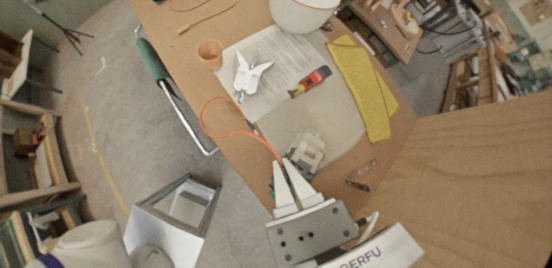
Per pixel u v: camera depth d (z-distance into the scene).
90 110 1.165
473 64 1.123
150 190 0.999
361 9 0.679
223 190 1.009
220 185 1.018
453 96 1.009
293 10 0.272
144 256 0.324
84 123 1.131
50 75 1.297
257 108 0.338
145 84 1.222
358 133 0.320
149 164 1.051
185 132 1.116
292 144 0.290
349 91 0.349
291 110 0.337
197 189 0.875
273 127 0.328
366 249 0.052
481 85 0.660
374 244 0.052
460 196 0.104
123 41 1.362
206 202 0.817
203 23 0.405
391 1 0.734
